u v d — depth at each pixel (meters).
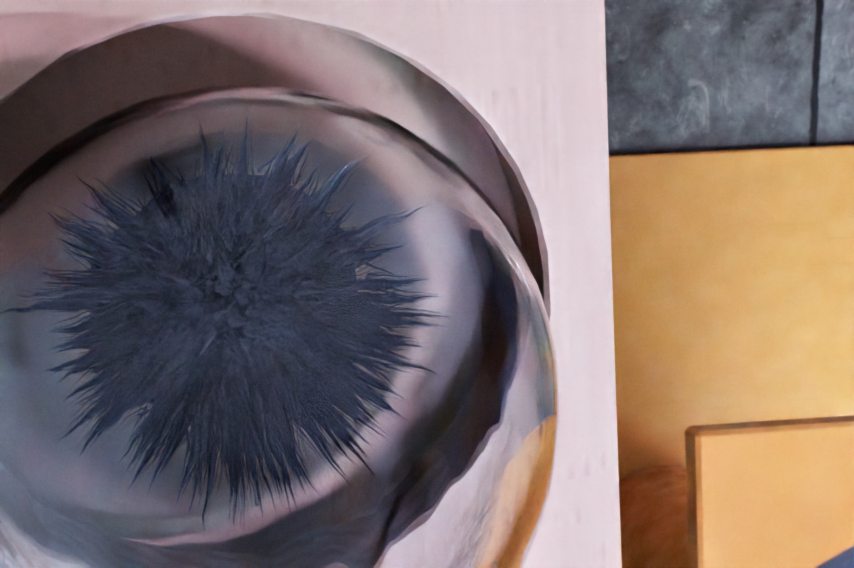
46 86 0.179
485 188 0.194
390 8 0.173
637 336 1.384
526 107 0.180
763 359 1.406
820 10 1.400
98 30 0.168
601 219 0.187
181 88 0.182
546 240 0.187
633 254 1.377
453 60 0.177
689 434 0.550
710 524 0.547
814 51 1.403
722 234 1.389
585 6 0.177
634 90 1.378
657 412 1.393
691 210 1.382
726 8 1.385
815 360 1.414
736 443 0.546
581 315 0.191
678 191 1.379
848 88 1.411
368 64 0.185
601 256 0.189
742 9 1.388
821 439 0.551
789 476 0.551
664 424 1.395
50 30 0.167
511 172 0.187
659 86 1.381
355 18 0.173
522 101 0.180
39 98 0.180
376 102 0.187
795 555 0.553
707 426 0.552
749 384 1.406
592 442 0.198
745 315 1.399
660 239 1.380
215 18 0.180
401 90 0.187
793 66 1.401
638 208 1.374
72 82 0.180
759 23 1.392
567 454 0.198
